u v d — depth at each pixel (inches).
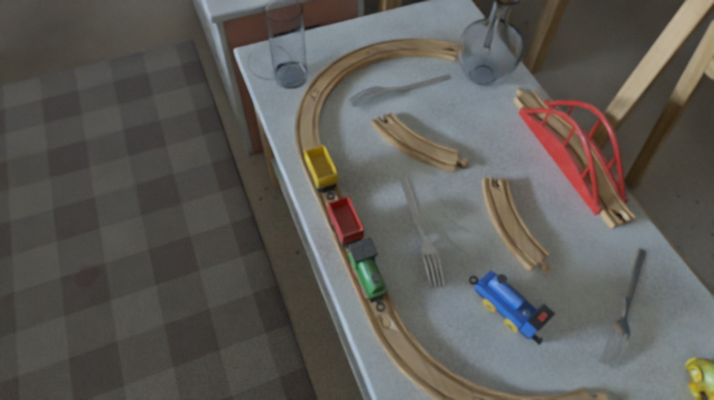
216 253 48.79
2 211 50.93
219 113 58.33
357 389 42.36
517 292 26.91
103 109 58.31
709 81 62.22
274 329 44.91
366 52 39.24
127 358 43.39
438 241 31.09
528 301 29.11
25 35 64.92
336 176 31.09
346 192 32.91
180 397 41.77
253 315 45.56
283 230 50.31
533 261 29.94
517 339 27.93
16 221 50.35
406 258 30.45
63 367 42.92
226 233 49.96
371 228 31.51
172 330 44.74
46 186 52.60
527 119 35.84
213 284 47.09
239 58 39.40
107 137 56.15
